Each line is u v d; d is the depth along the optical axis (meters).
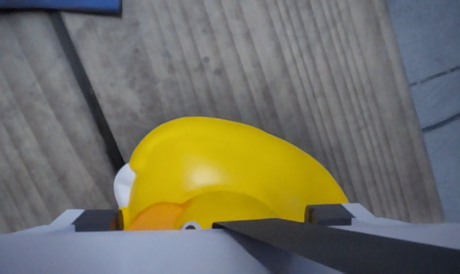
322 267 0.062
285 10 0.176
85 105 0.182
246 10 0.176
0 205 0.188
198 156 0.149
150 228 0.124
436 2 1.037
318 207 0.125
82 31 0.174
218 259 0.065
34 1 0.164
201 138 0.153
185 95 0.182
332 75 0.182
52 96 0.179
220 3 0.175
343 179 0.192
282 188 0.152
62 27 0.187
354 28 0.179
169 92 0.181
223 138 0.154
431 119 1.096
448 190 1.137
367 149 0.190
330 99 0.185
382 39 0.180
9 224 0.190
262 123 0.185
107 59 0.177
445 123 1.088
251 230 0.061
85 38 0.175
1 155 0.183
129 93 0.180
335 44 0.180
